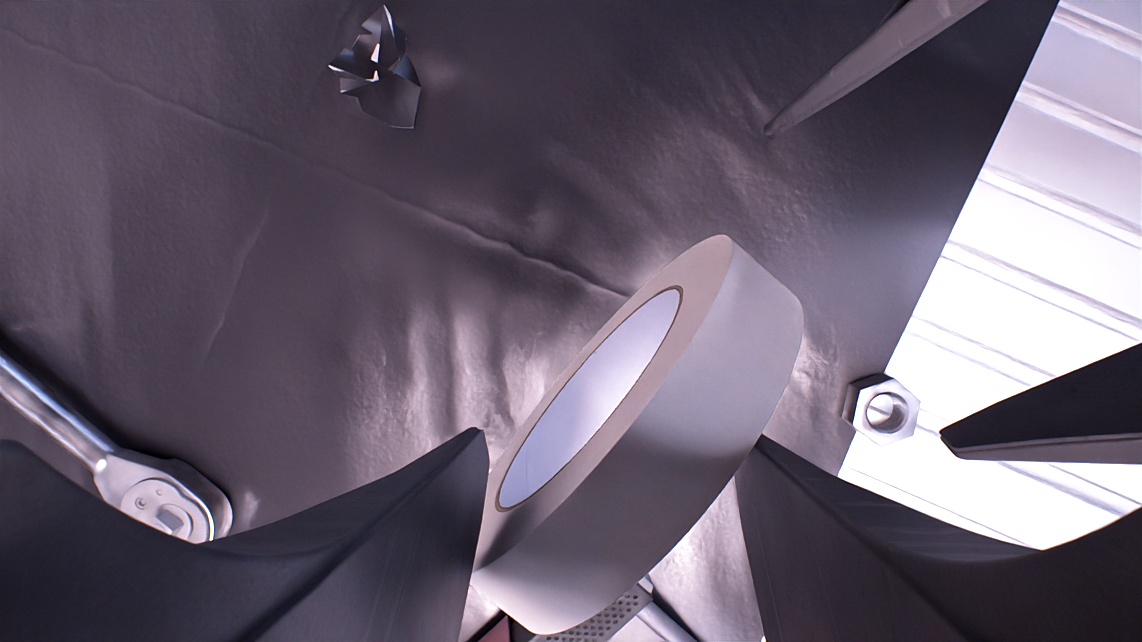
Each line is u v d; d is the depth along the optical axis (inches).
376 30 14.61
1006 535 15.06
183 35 14.90
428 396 15.17
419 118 14.88
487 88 14.80
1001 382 14.88
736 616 15.23
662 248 14.85
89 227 15.19
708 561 15.19
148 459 14.87
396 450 15.25
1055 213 14.69
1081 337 14.80
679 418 4.82
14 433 15.45
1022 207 14.70
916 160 14.68
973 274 14.79
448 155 14.88
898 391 14.28
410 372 15.16
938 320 14.85
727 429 4.89
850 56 5.21
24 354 15.36
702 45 14.68
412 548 3.91
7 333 15.35
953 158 14.65
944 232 14.73
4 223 15.23
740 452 4.89
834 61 14.62
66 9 14.93
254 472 15.35
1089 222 15.14
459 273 15.02
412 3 14.69
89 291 15.26
